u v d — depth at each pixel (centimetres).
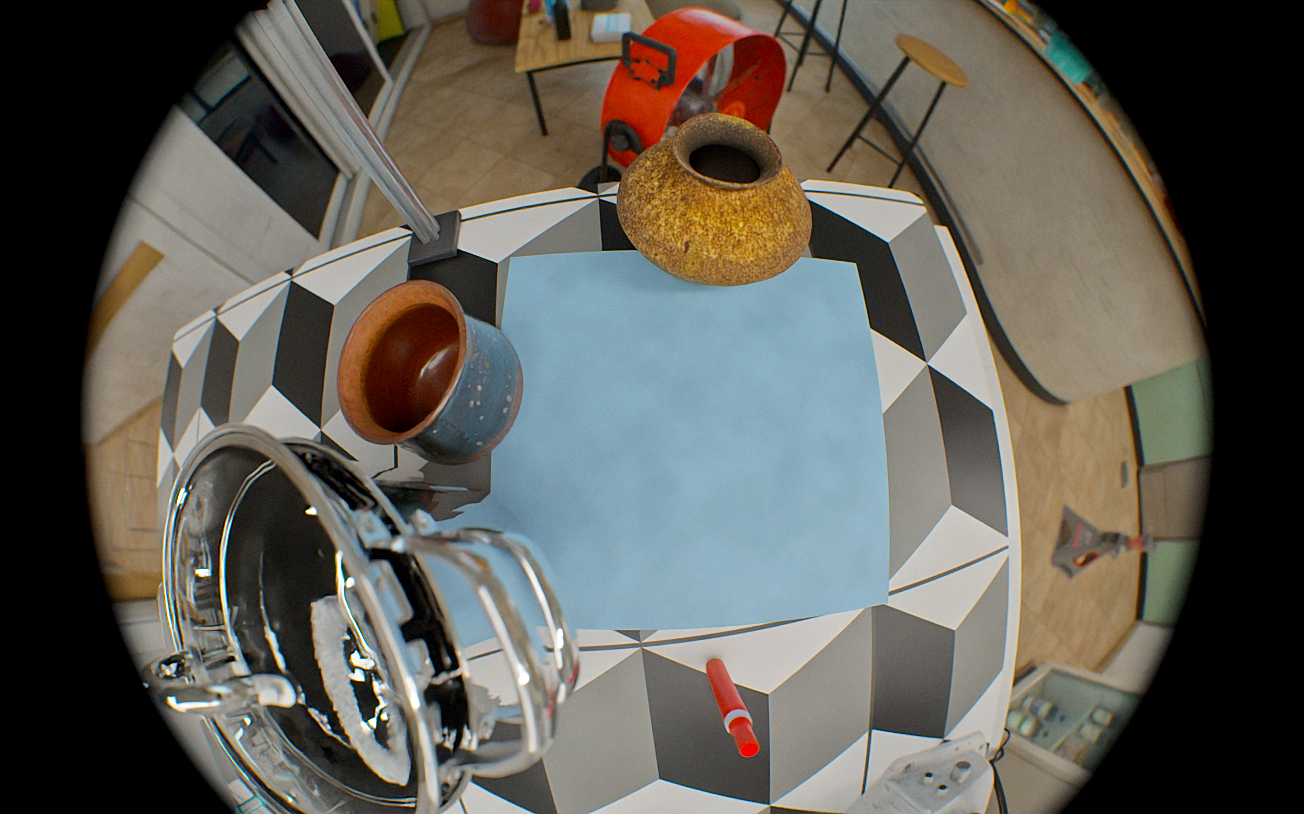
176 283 67.6
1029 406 129.3
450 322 32.1
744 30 71.0
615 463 33.7
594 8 118.7
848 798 27.1
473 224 38.7
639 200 27.1
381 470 20.3
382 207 145.5
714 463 33.7
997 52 66.4
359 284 37.6
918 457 34.2
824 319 36.3
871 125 158.1
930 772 24.5
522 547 16.2
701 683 30.4
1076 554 103.8
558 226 38.5
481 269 37.6
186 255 53.4
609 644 31.1
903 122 130.6
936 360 36.1
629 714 29.8
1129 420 128.8
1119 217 51.1
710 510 33.0
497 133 152.7
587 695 30.2
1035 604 112.1
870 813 24.1
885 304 37.2
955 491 33.5
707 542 32.5
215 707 5.6
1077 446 125.7
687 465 33.6
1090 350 87.5
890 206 40.0
